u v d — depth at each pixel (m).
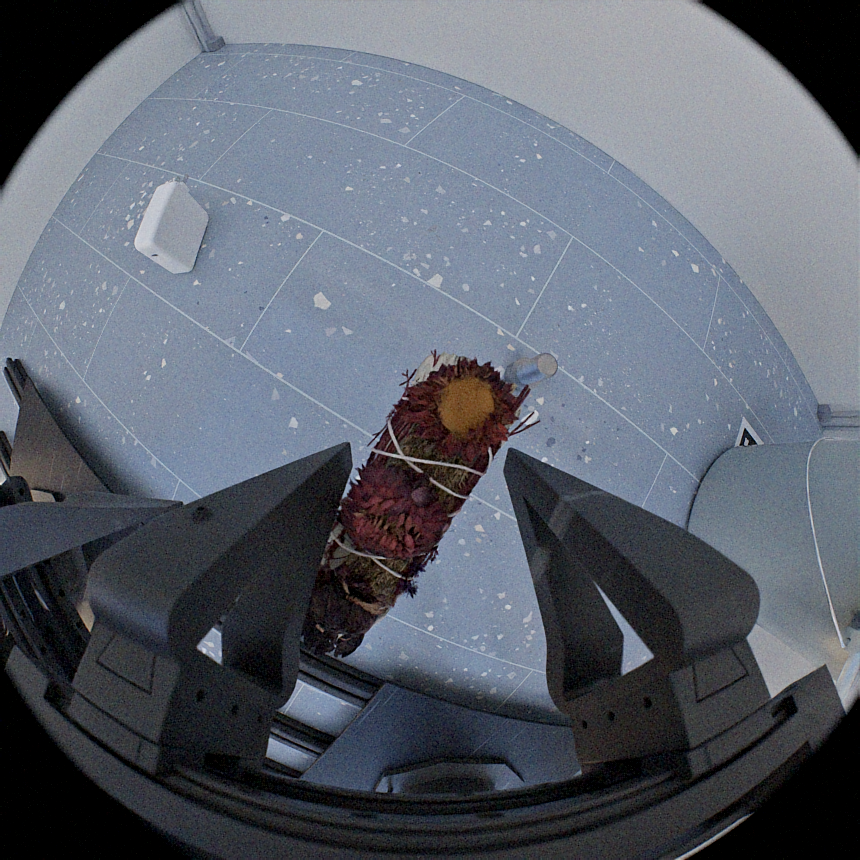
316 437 0.279
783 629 0.146
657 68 0.149
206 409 0.268
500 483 0.295
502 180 0.295
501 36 0.198
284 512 0.058
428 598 0.289
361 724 0.246
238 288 0.270
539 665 0.301
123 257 0.250
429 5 0.172
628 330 0.308
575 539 0.058
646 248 0.312
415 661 0.288
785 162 0.136
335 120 0.275
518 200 0.296
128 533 0.223
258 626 0.056
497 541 0.295
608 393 0.305
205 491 0.268
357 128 0.278
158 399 0.261
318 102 0.272
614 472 0.306
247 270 0.270
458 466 0.088
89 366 0.248
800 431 0.351
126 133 0.234
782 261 0.245
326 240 0.278
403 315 0.286
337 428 0.281
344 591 0.087
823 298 0.222
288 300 0.275
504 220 0.295
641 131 0.243
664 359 0.313
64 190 0.214
